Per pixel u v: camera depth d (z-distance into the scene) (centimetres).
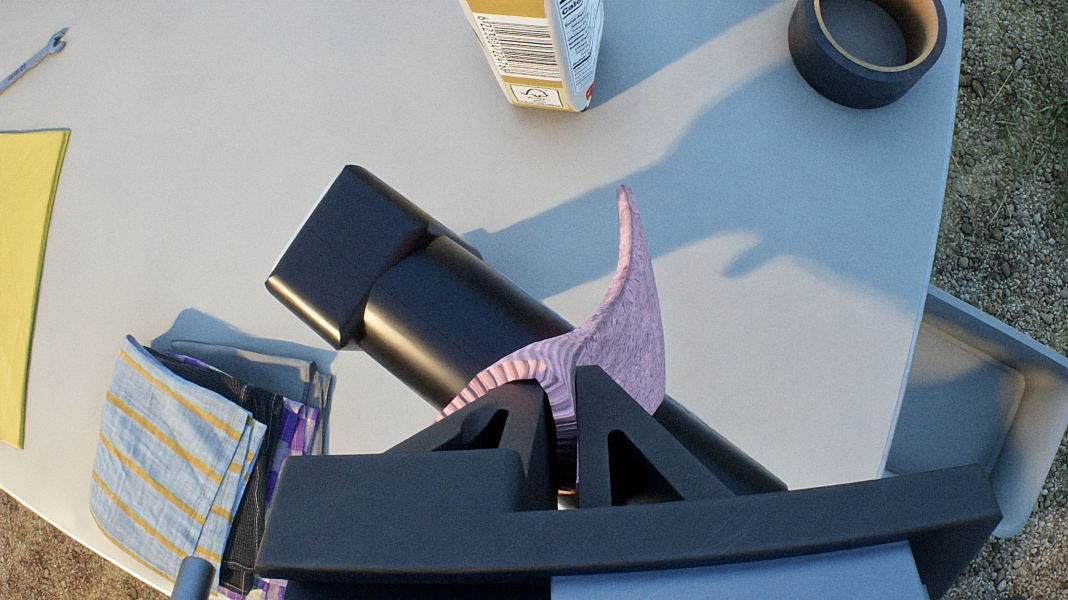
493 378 12.1
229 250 48.4
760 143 43.5
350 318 24.7
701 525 6.9
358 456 8.3
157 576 46.8
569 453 11.8
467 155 46.3
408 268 24.8
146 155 50.5
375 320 24.8
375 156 47.3
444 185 46.3
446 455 8.1
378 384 45.6
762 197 43.1
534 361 11.8
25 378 50.5
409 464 8.1
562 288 44.5
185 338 48.2
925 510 6.5
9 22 55.9
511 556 7.0
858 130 42.6
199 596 7.6
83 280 50.4
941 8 37.6
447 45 47.4
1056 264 105.3
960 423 105.2
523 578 7.0
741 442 41.8
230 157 49.2
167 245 49.3
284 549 7.4
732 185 43.5
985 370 105.4
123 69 52.0
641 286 19.4
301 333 46.8
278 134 48.7
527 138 45.8
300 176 48.1
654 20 45.4
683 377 42.7
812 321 41.9
